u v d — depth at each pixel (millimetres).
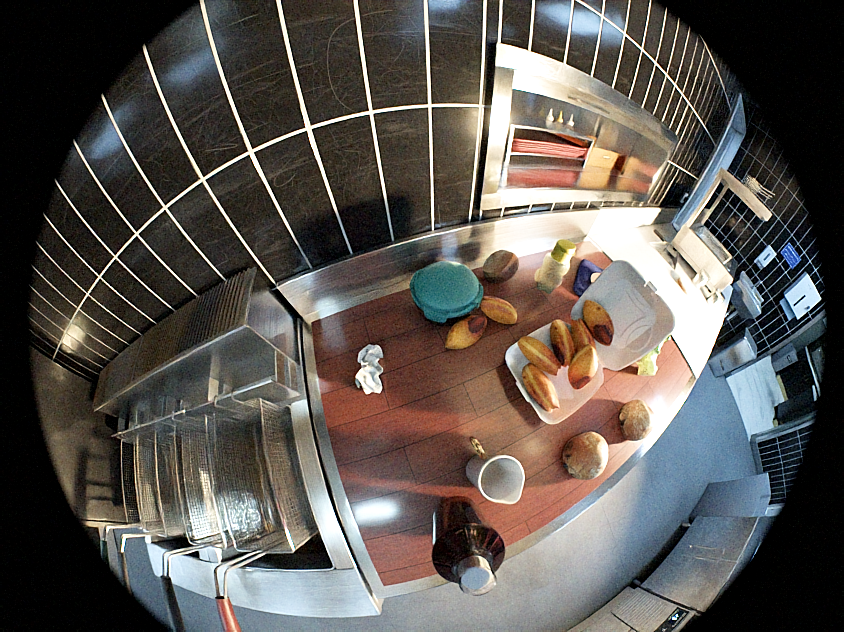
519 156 635
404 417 409
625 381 409
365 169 327
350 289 538
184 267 284
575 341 398
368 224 429
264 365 411
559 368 402
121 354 257
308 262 445
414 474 351
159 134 91
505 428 388
